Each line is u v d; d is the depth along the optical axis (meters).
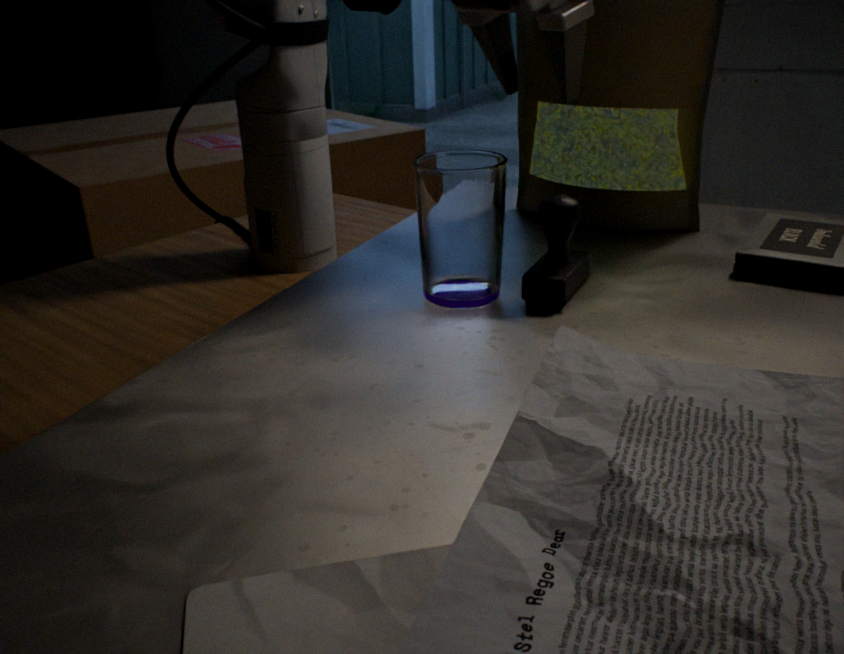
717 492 0.320
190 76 3.081
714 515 0.307
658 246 0.603
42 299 0.830
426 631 0.257
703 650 0.247
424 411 0.389
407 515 0.315
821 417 0.370
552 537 0.298
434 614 0.264
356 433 0.372
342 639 0.255
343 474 0.342
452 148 5.377
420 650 0.250
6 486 0.341
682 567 0.281
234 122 1.944
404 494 0.328
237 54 0.768
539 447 0.353
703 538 0.295
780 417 0.372
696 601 0.266
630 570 0.281
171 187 1.508
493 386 0.410
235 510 0.321
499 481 0.330
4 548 0.304
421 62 6.102
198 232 1.030
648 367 0.422
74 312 0.794
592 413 0.380
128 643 0.259
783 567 0.279
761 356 0.431
